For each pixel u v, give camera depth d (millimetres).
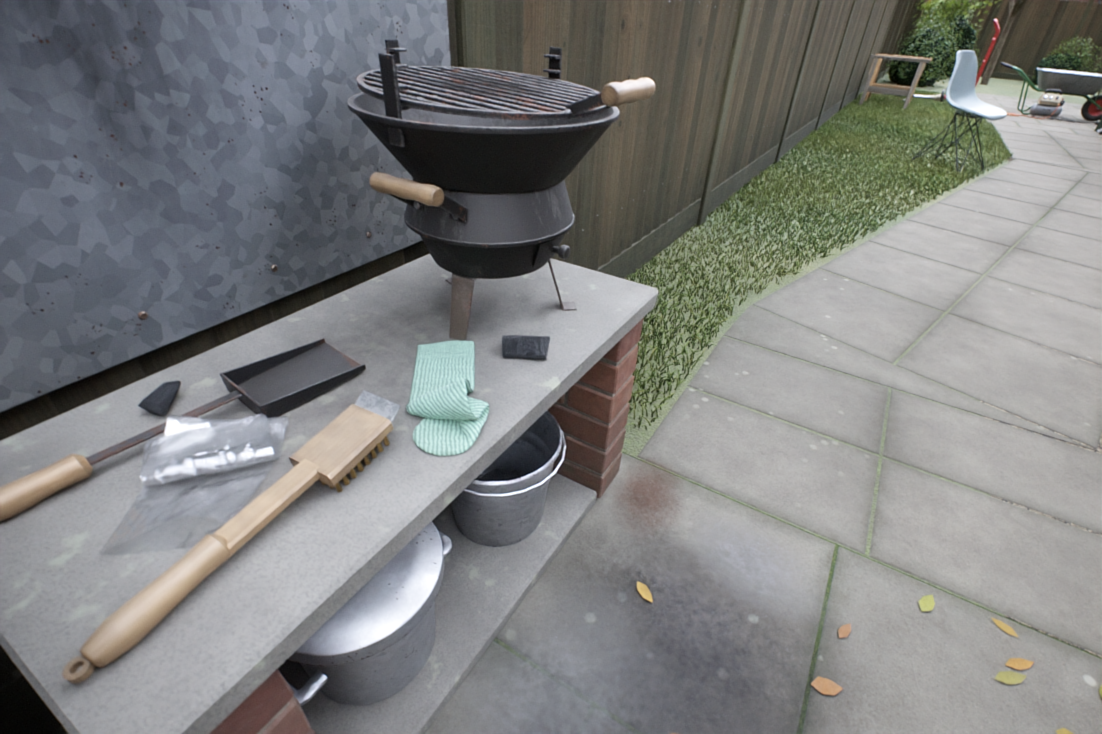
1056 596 1063
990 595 1057
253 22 667
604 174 1699
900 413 1544
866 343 1877
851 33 5482
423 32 892
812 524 1184
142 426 615
